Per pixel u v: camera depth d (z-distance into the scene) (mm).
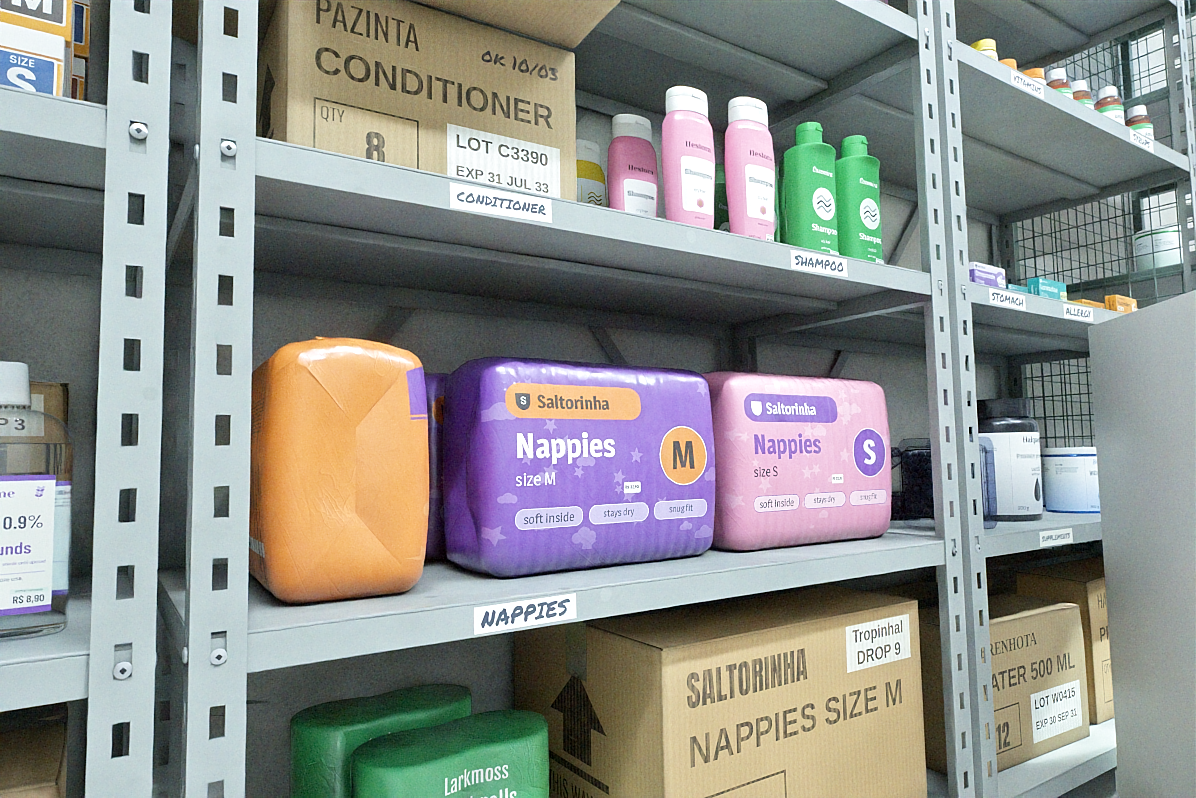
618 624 901
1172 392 943
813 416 973
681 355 1338
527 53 809
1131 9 1661
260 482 630
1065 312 1233
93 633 485
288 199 691
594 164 1076
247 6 565
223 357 932
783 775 869
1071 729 1237
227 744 522
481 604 635
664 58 1144
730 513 908
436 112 749
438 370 1085
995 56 1254
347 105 702
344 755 808
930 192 1041
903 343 1662
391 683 1016
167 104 530
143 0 900
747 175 937
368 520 646
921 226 1080
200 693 515
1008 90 1265
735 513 905
